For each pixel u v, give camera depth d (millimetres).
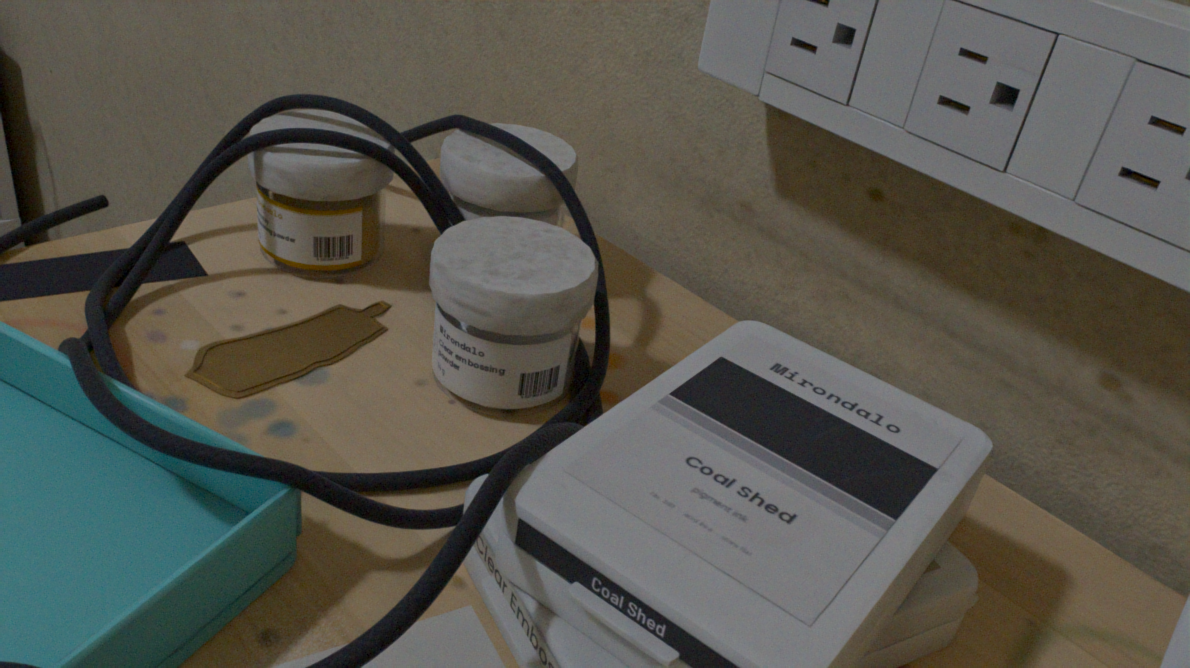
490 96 434
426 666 208
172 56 666
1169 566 276
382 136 322
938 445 227
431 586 178
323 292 323
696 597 179
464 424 277
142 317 298
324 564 228
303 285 325
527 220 292
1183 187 220
